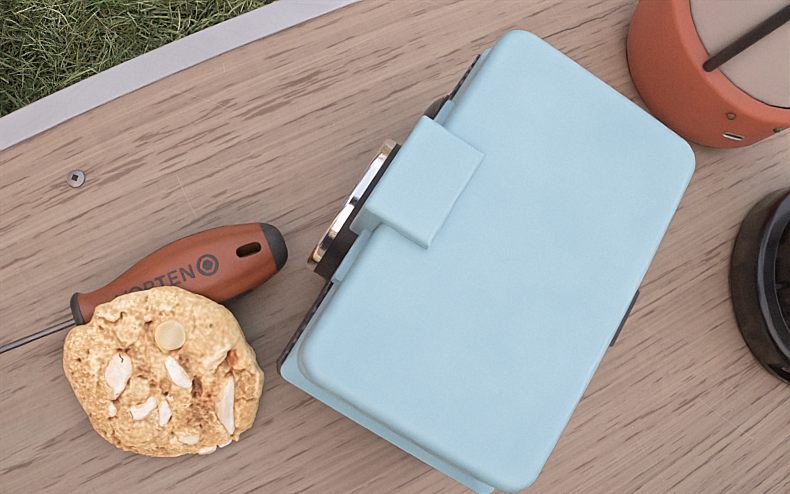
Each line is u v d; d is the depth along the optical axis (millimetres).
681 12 249
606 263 182
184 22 1013
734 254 288
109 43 989
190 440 231
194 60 261
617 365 275
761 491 279
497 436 171
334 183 265
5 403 233
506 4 289
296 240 260
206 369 224
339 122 269
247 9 1040
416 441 169
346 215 207
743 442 281
